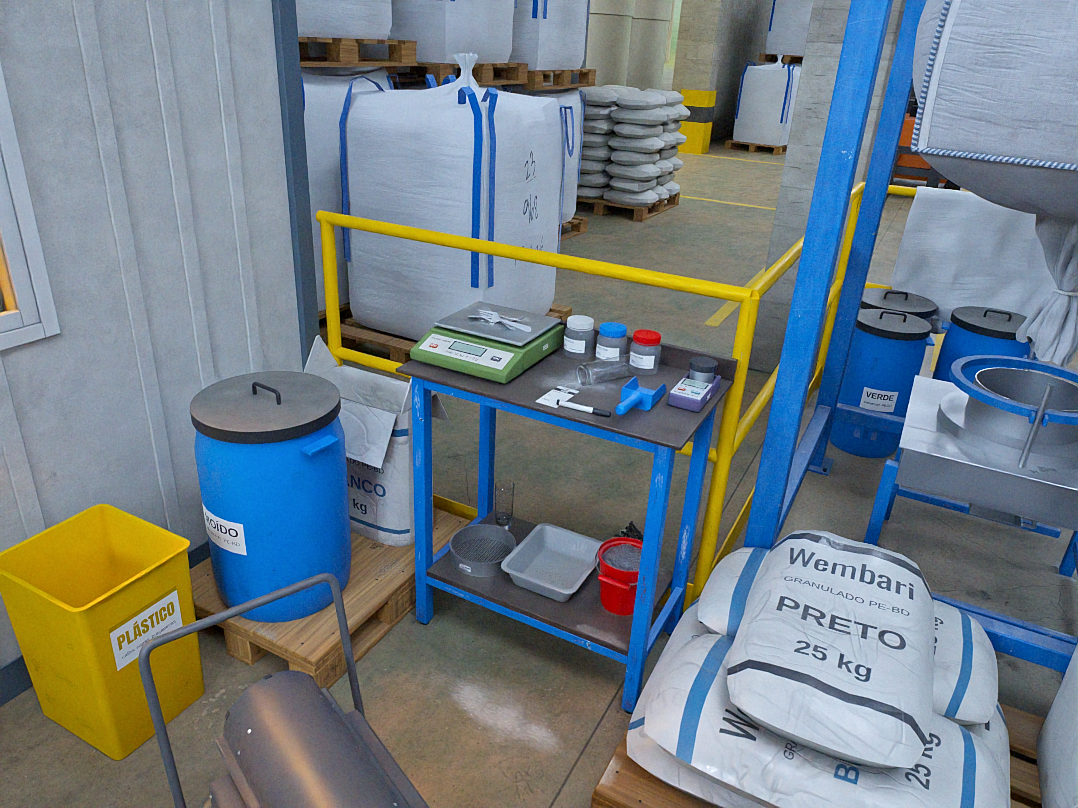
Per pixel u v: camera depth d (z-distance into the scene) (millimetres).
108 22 1922
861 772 1529
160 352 2287
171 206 2202
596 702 2209
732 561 2164
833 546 1992
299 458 2036
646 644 2083
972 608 2434
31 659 1962
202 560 2612
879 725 1480
